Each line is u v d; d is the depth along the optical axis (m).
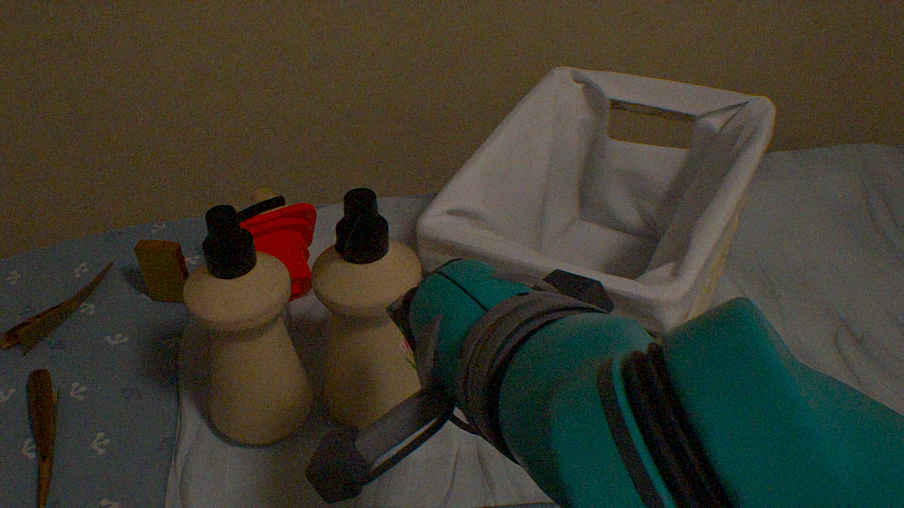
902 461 0.158
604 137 0.611
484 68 0.804
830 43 0.789
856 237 0.649
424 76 0.809
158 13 0.766
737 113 0.551
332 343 0.528
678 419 0.180
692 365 0.183
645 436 0.186
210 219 0.468
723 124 0.564
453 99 0.825
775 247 0.652
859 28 0.779
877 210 0.670
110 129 0.845
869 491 0.155
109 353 0.656
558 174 0.638
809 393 0.173
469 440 0.545
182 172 0.879
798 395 0.165
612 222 0.642
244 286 0.484
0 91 0.816
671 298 0.422
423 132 0.850
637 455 0.181
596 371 0.209
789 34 0.783
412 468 0.533
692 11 0.768
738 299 0.194
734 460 0.168
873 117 0.841
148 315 0.686
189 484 0.545
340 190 0.895
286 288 0.496
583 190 0.653
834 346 0.569
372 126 0.845
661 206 0.616
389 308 0.382
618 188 0.626
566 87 0.611
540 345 0.248
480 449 0.538
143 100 0.824
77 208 0.909
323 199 0.903
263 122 0.841
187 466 0.556
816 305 0.600
